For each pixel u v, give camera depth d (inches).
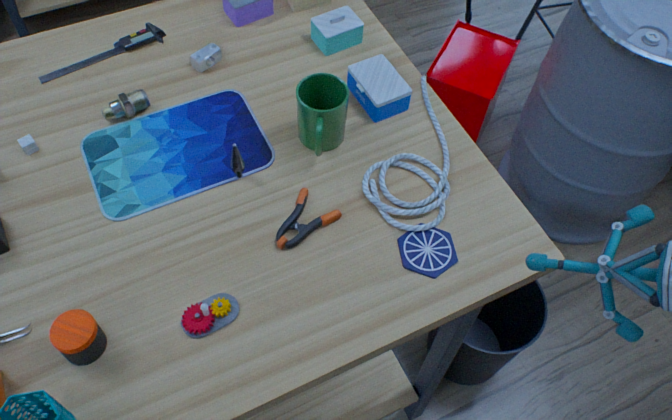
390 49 43.16
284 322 31.35
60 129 37.89
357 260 33.55
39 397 25.73
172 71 41.08
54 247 33.25
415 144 38.36
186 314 30.85
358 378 57.27
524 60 95.37
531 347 68.92
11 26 95.01
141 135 37.73
